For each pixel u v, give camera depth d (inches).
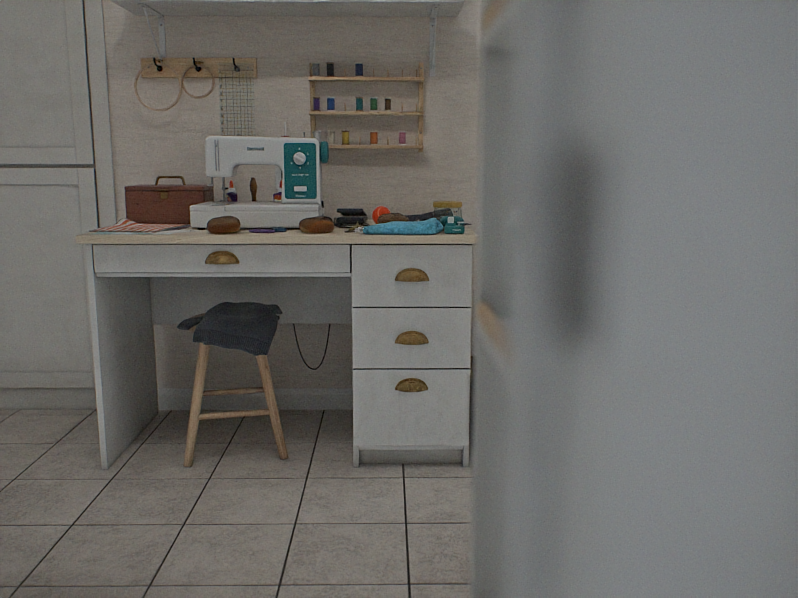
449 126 111.16
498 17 26.51
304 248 90.42
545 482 8.74
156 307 112.64
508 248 9.26
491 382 33.51
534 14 7.81
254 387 107.71
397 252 90.25
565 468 8.22
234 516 82.80
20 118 109.71
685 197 6.32
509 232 9.18
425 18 108.40
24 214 112.19
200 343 96.25
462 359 92.72
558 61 7.90
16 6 106.95
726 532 6.75
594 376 7.06
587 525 7.31
